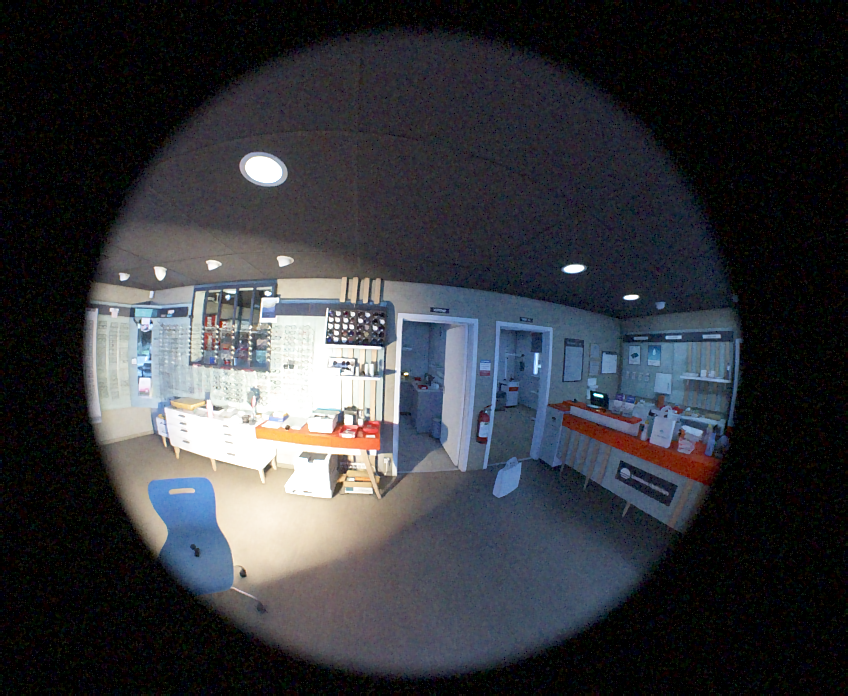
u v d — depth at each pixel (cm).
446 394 345.5
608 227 84.7
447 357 351.0
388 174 78.4
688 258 71.5
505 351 691.5
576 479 207.4
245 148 47.8
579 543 109.1
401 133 54.8
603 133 33.4
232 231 108.1
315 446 193.5
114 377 129.3
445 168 73.0
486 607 73.8
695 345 152.1
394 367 247.5
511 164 64.2
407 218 116.6
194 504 65.2
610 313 281.4
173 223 75.4
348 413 225.3
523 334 654.8
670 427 97.8
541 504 175.4
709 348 127.3
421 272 214.0
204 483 72.9
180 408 173.8
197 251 121.7
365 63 25.8
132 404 156.3
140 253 88.8
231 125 34.6
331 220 116.1
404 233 135.5
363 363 236.2
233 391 215.2
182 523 55.5
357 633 55.5
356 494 202.5
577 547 105.6
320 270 207.8
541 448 269.2
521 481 226.1
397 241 147.8
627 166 41.2
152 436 180.5
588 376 291.4
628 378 281.9
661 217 55.8
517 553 117.4
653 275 116.9
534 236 118.9
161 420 169.9
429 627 62.9
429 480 240.9
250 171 61.3
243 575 70.6
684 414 152.2
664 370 207.8
